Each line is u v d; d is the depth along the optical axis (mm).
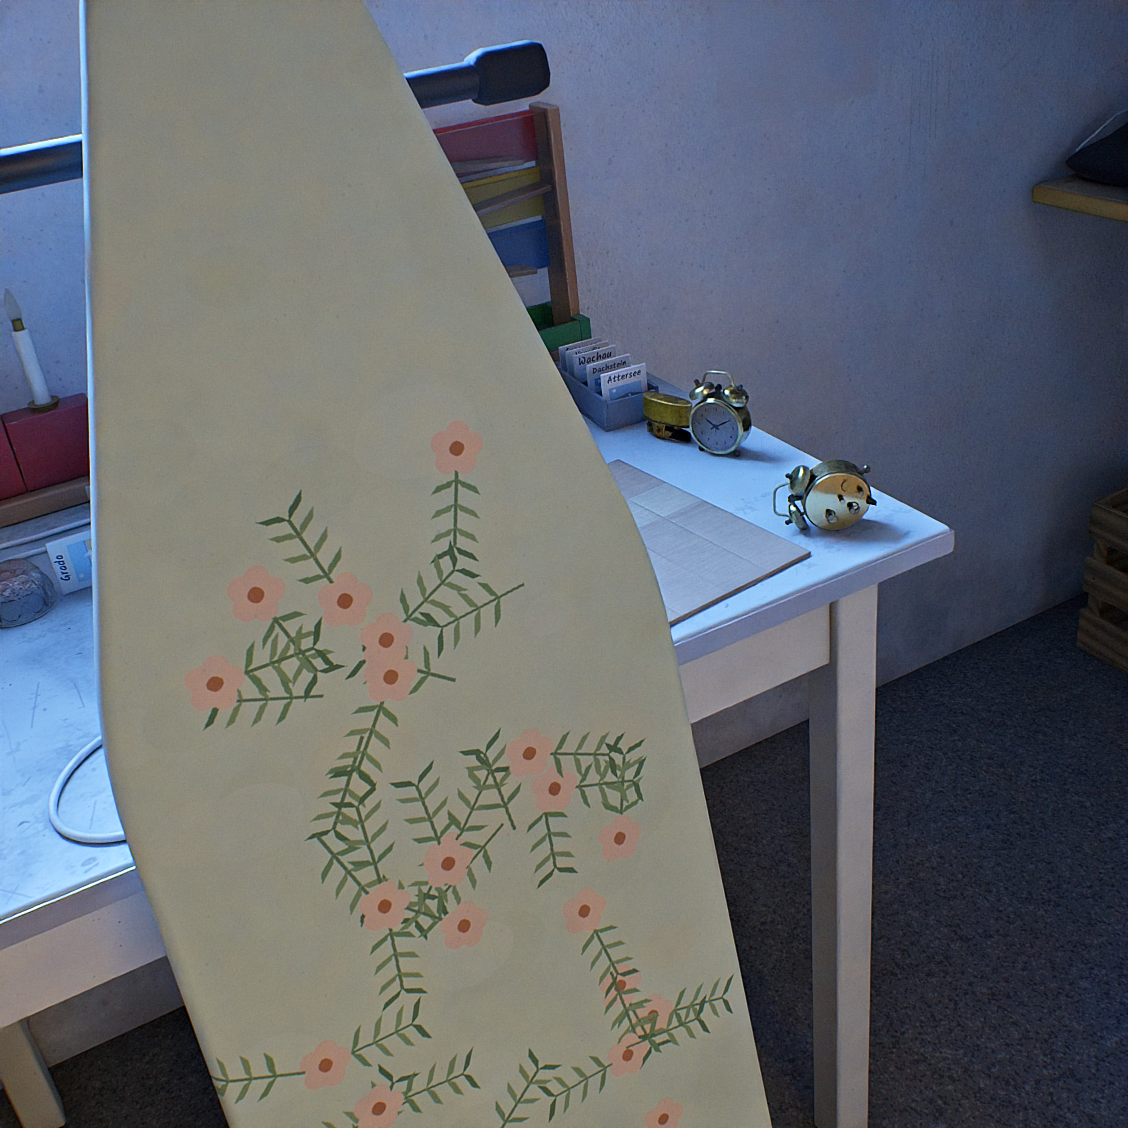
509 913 816
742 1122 940
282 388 690
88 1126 1540
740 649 1033
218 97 648
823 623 1069
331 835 751
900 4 1624
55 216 1240
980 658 2179
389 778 761
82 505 1236
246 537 696
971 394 1972
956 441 1997
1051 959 1606
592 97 1467
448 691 768
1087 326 2042
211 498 684
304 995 762
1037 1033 1513
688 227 1600
